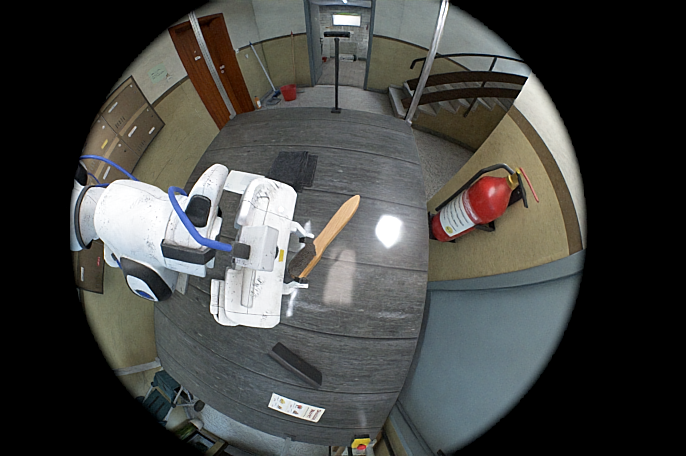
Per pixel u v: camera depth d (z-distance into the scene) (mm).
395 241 534
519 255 243
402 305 461
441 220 575
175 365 326
